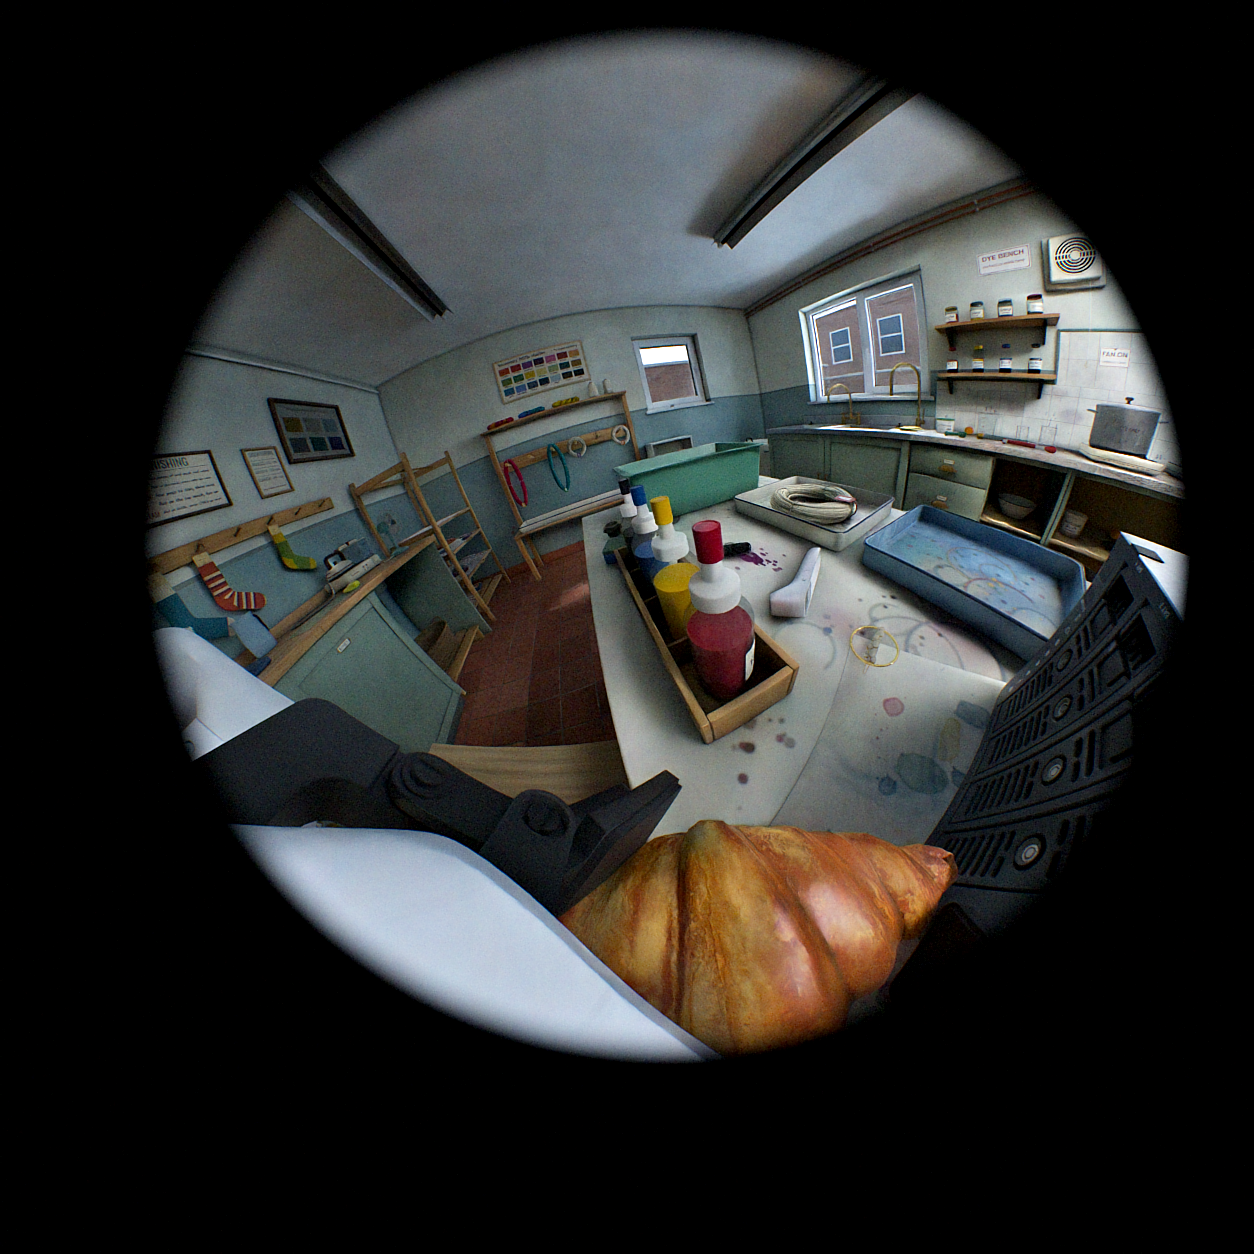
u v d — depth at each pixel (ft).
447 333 3.758
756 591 1.060
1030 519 1.774
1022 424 1.735
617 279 4.279
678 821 0.367
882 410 4.673
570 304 4.878
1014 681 0.243
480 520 6.860
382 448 4.257
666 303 6.068
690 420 8.232
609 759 0.773
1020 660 0.307
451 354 4.564
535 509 7.484
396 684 1.992
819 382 6.392
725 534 1.633
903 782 0.277
